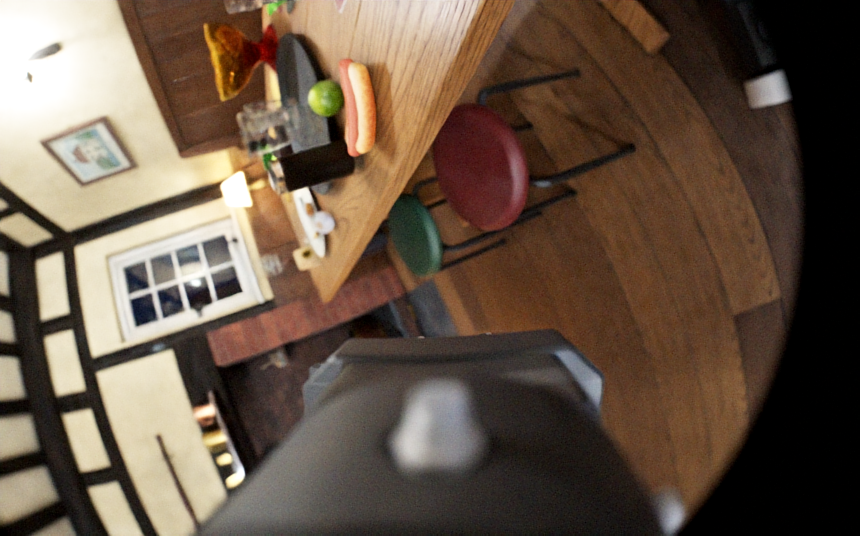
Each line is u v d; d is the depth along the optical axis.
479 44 0.252
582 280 0.963
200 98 1.659
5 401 1.329
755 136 0.348
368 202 0.560
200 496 1.679
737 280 0.443
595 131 0.782
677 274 0.622
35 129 1.292
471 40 0.244
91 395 1.802
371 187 0.528
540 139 0.986
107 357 1.941
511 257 1.291
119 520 1.458
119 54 1.235
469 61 0.271
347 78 0.399
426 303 2.177
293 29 0.642
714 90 0.421
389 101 0.391
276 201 2.634
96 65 1.215
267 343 2.181
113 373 1.915
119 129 1.616
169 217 2.445
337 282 1.042
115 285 2.228
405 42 0.318
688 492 0.484
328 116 0.511
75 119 1.396
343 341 2.983
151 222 2.405
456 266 1.715
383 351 0.125
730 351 0.454
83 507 1.345
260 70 1.668
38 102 1.183
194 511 1.621
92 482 1.531
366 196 0.560
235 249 2.389
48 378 1.734
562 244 1.017
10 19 0.787
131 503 1.535
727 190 0.450
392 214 1.173
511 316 1.380
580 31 0.707
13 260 1.930
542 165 1.012
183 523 1.563
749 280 0.408
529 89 0.957
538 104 0.945
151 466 1.702
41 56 1.003
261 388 2.706
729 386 0.440
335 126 0.581
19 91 1.070
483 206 0.706
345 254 0.804
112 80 1.332
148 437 1.786
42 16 0.873
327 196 0.794
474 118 0.646
